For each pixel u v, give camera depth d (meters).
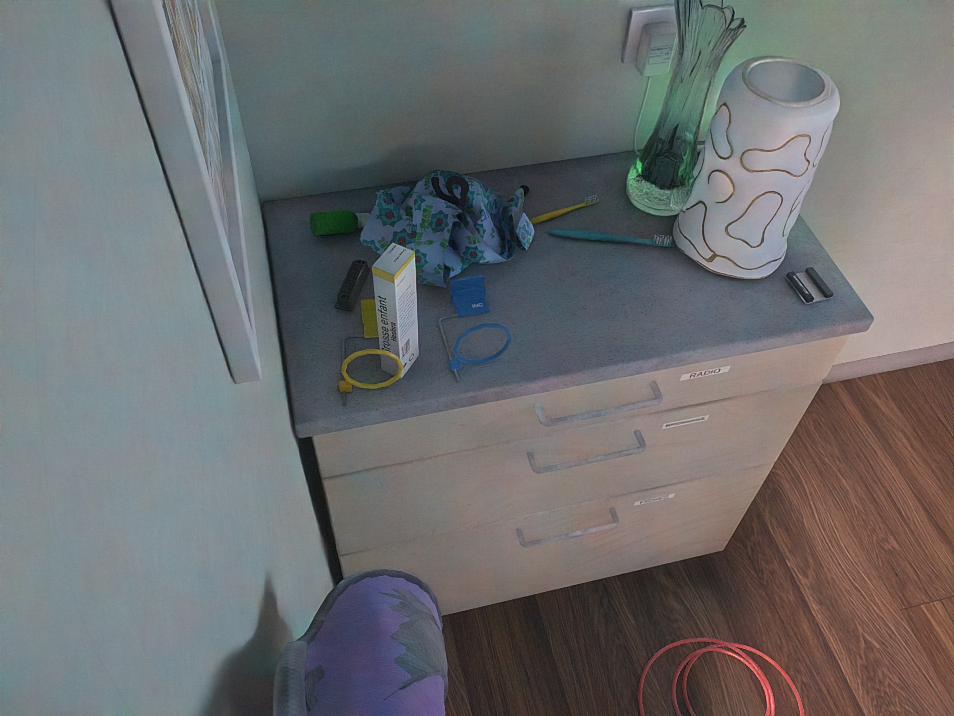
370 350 1.006
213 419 0.388
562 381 1.094
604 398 1.173
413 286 0.989
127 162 0.293
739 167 1.079
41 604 0.145
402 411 1.056
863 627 1.779
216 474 0.368
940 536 1.919
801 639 1.759
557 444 1.240
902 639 1.766
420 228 1.154
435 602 0.544
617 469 1.350
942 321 2.088
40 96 0.200
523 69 1.218
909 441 2.080
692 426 1.301
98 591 0.177
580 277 1.199
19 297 0.161
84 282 0.209
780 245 1.189
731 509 1.596
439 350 1.108
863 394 2.167
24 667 0.133
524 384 1.080
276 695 0.271
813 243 1.259
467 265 1.193
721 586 1.827
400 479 1.206
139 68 0.329
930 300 1.997
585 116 1.313
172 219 0.373
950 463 2.043
